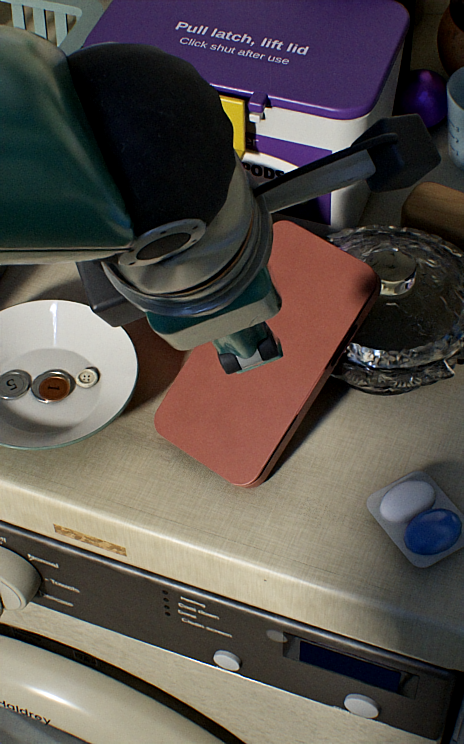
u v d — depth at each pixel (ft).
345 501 2.563
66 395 2.700
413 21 3.152
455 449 2.633
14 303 2.909
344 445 2.647
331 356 2.529
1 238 1.223
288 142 2.783
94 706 3.233
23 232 1.236
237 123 2.729
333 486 2.586
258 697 3.088
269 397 2.557
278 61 2.762
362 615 2.455
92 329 2.772
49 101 1.215
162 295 1.674
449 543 2.445
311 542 2.507
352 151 1.711
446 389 2.729
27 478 2.615
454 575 2.452
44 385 2.715
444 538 2.439
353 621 2.484
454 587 2.436
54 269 2.970
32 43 1.255
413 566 2.467
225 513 2.553
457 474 2.595
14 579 2.943
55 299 2.793
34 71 1.215
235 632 2.853
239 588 2.554
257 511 2.554
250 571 2.490
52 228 1.259
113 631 3.089
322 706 2.997
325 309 2.552
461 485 2.579
